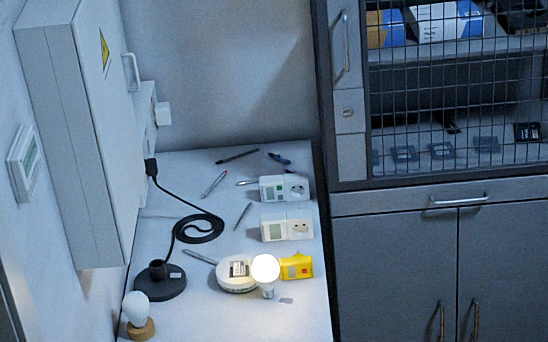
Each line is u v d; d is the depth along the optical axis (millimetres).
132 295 2011
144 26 2534
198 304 2130
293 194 2444
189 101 2658
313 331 2018
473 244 2470
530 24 2257
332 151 2307
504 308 2590
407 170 2355
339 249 2471
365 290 2547
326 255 2960
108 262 1762
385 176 2362
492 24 2352
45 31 1511
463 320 2611
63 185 1669
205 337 2035
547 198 2404
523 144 2458
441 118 2599
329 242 2840
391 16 2133
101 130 1630
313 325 2034
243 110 2677
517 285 2547
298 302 2103
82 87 1566
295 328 2031
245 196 2485
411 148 2495
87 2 1611
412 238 2456
